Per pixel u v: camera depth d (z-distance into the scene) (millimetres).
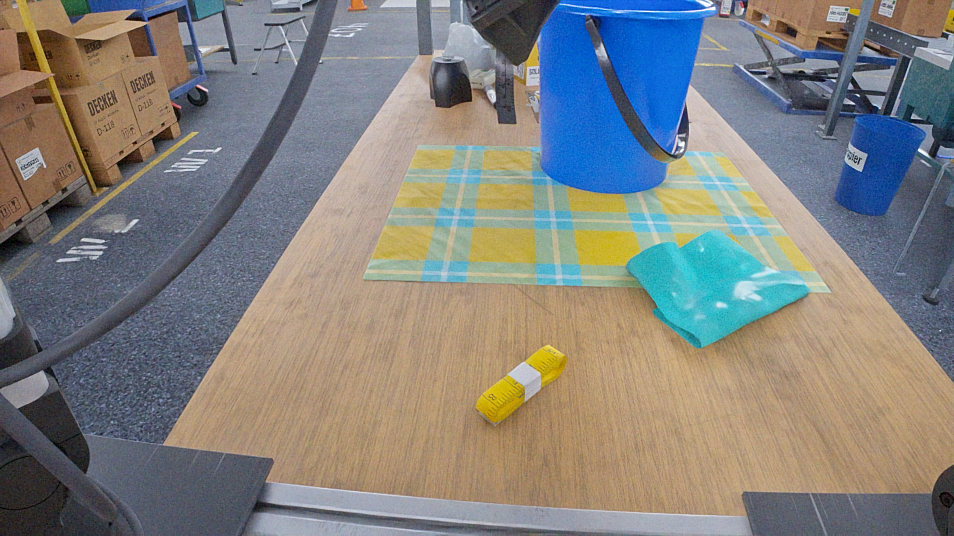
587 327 562
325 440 442
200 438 441
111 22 2934
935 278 1967
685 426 454
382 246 691
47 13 2750
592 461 426
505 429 453
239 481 357
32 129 2322
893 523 324
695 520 340
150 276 152
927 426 444
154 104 3220
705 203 790
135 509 335
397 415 465
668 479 411
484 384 496
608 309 586
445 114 1123
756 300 568
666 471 417
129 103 2992
